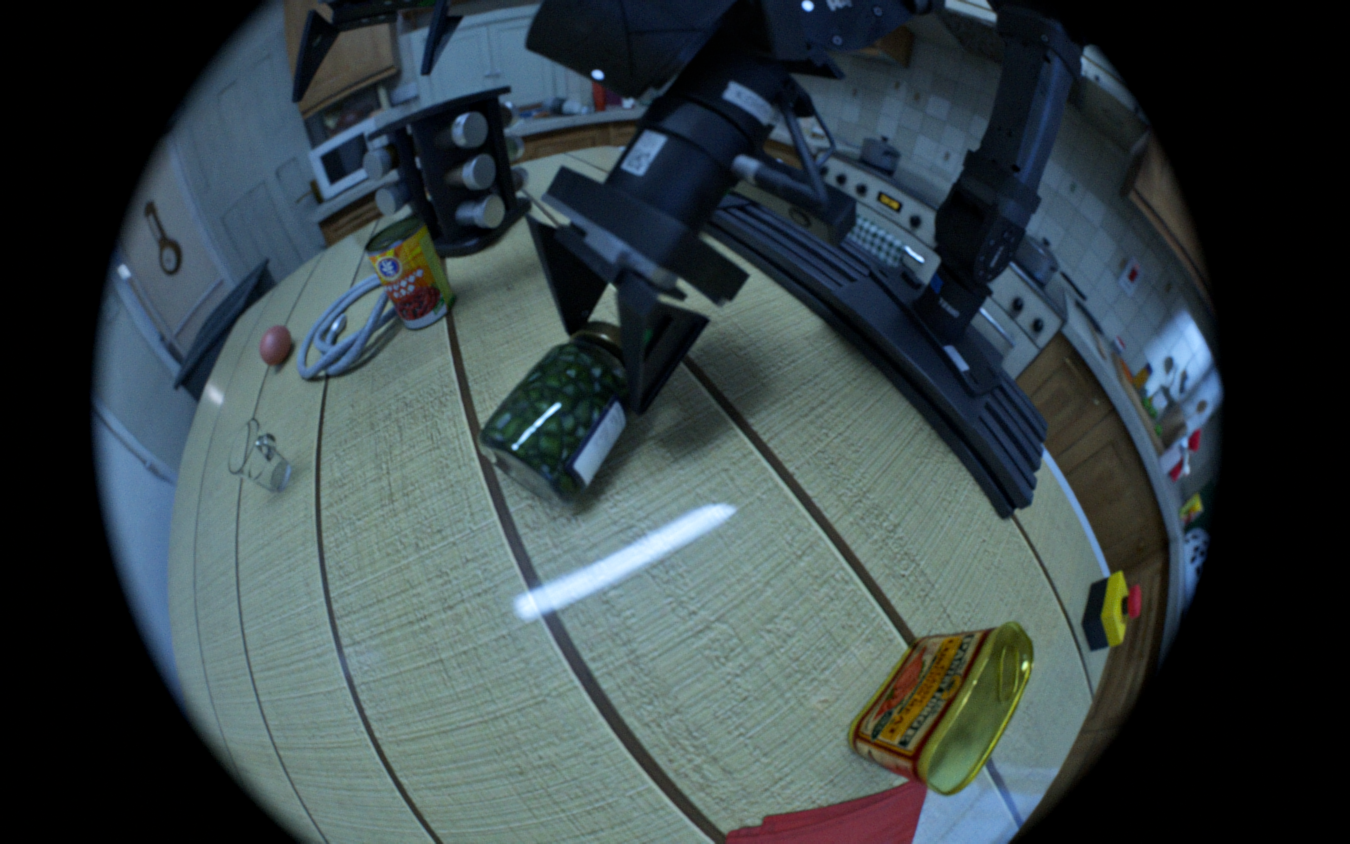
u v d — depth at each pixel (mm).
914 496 213
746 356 293
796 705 135
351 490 202
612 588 182
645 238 115
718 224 400
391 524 191
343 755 66
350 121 646
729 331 312
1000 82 66
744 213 420
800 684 143
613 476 226
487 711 127
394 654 136
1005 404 221
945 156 789
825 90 1066
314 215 714
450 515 201
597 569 189
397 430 239
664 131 111
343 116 609
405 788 70
